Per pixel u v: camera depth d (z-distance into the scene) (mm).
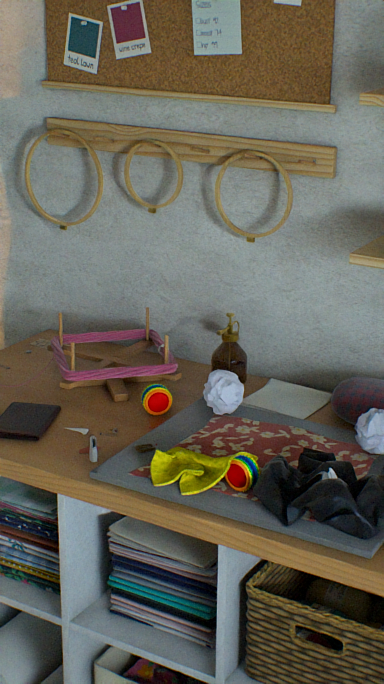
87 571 2230
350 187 2110
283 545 1676
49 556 2286
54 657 2539
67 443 2010
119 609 2223
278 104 2122
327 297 2205
